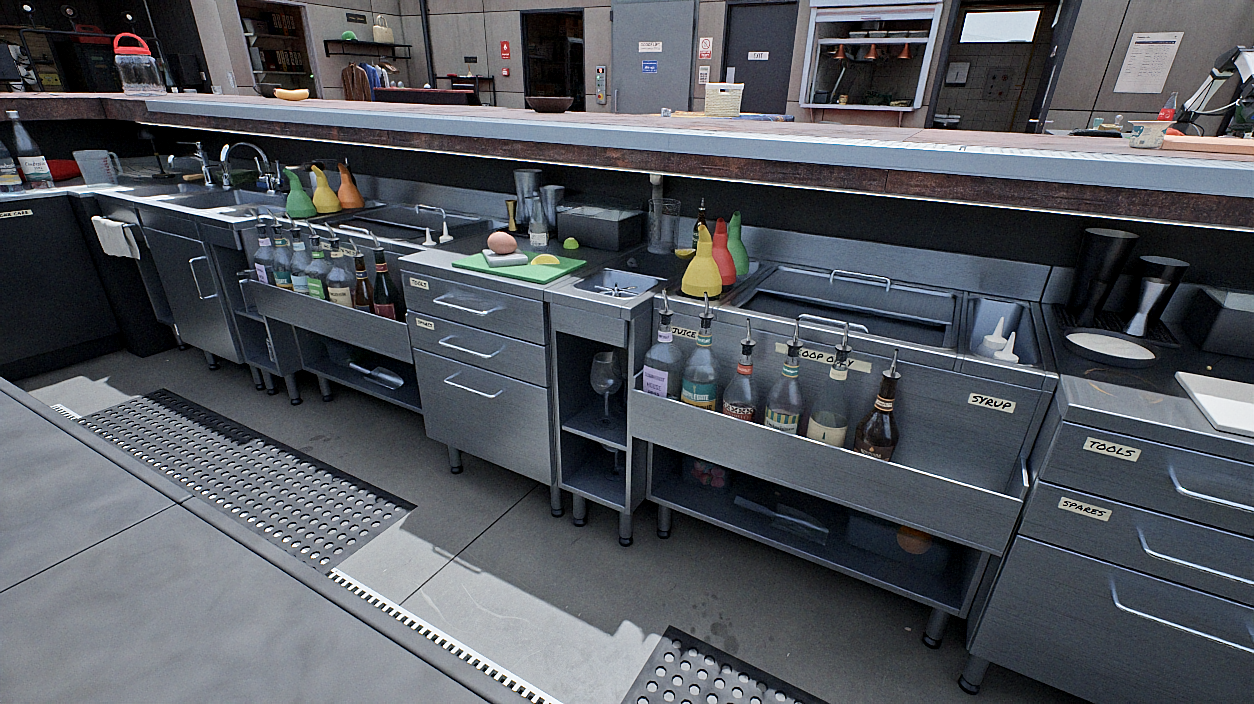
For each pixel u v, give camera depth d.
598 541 1.651
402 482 1.874
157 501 0.415
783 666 1.306
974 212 1.367
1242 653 0.919
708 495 1.586
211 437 2.075
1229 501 0.823
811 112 5.926
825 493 1.187
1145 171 0.932
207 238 2.045
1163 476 0.883
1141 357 1.054
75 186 2.462
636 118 1.855
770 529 1.468
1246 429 0.829
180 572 0.356
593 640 1.356
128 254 2.293
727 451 1.270
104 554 0.368
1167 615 0.953
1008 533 1.032
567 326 1.367
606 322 1.305
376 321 1.730
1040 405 1.024
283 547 1.596
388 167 2.281
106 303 2.583
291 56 9.325
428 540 1.640
